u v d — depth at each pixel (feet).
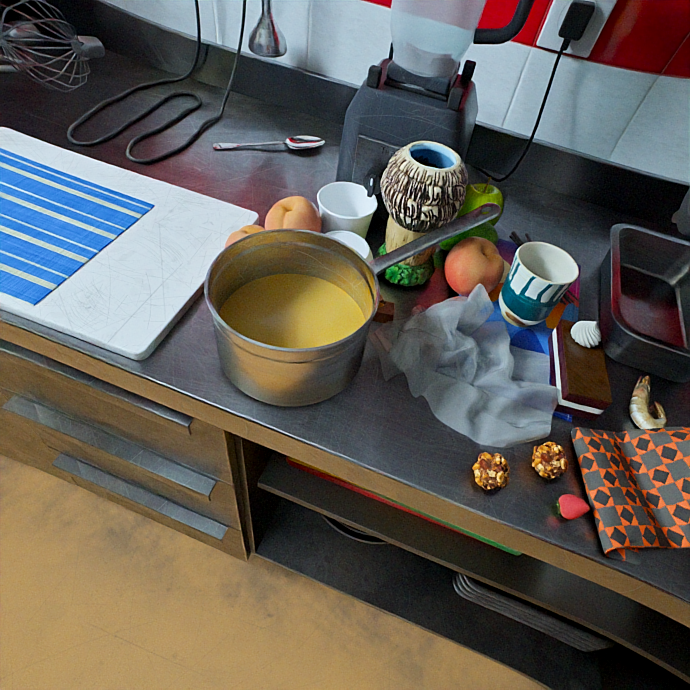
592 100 2.606
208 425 1.986
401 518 2.719
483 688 3.638
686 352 1.885
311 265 1.936
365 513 2.709
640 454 1.771
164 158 2.626
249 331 1.751
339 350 1.528
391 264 1.786
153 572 3.827
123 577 3.778
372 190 2.233
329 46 2.881
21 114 2.692
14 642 3.502
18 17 3.364
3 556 3.793
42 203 2.169
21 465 4.229
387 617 3.850
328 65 2.964
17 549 3.826
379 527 2.670
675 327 2.293
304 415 1.712
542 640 3.407
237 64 2.965
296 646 3.639
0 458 4.248
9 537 3.873
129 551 3.901
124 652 3.492
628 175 2.751
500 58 2.615
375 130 2.151
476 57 2.652
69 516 4.010
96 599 3.667
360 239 2.189
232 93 3.230
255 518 3.073
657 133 2.616
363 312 1.872
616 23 2.370
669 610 1.566
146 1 3.098
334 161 2.844
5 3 3.429
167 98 3.044
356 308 1.901
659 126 2.591
